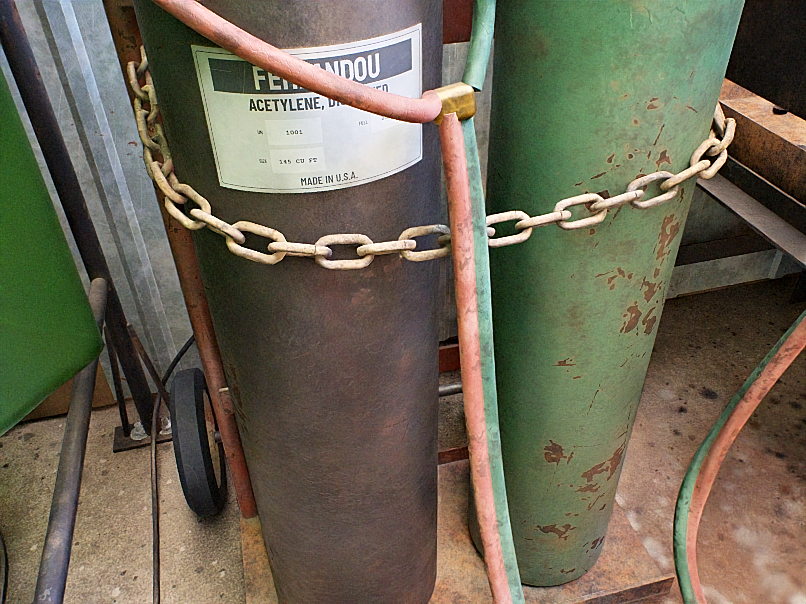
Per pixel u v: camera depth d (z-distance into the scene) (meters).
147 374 1.122
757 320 1.293
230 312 0.534
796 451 1.048
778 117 0.937
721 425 0.666
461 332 0.494
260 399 0.579
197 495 0.875
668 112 0.497
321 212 0.458
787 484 1.001
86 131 0.873
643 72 0.475
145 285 1.020
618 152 0.511
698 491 0.704
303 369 0.541
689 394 1.145
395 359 0.563
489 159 0.604
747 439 1.067
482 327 0.495
